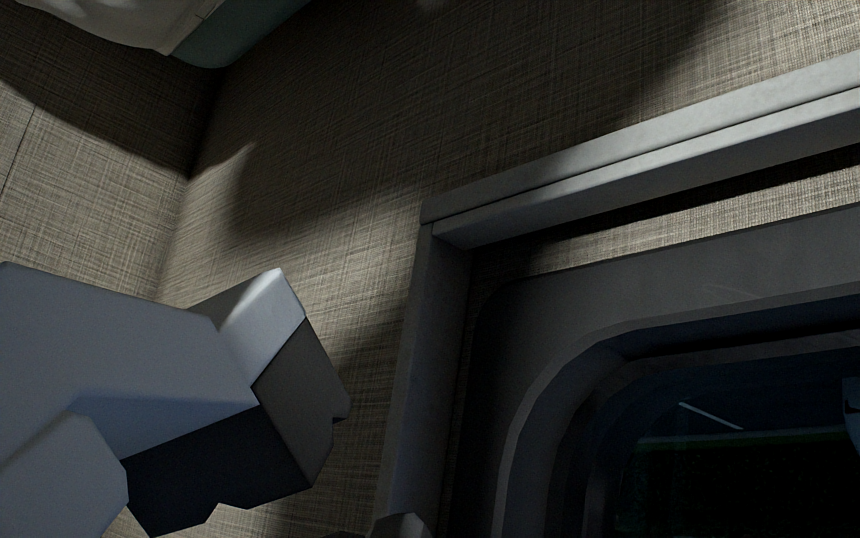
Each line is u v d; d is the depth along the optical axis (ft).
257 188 2.639
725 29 1.300
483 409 1.381
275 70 2.960
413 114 2.011
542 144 1.572
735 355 1.176
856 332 1.030
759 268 1.059
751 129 1.025
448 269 1.532
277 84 2.880
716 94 1.268
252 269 2.425
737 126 1.046
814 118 0.952
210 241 2.807
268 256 2.367
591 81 1.527
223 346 0.170
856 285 0.937
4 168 2.711
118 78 3.137
